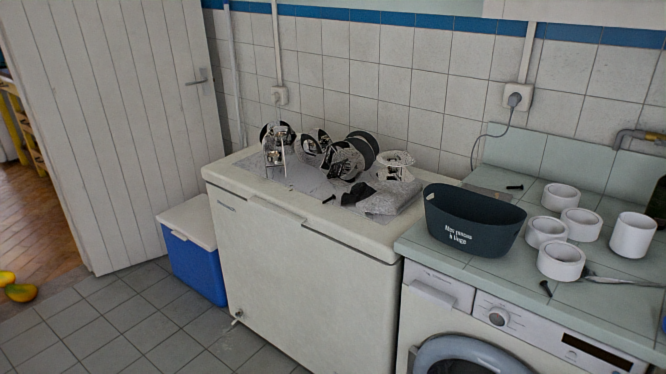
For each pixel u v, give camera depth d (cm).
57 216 304.8
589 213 120.3
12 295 223.2
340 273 143.2
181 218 224.4
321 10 181.1
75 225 235.0
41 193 335.0
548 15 105.4
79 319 217.9
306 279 157.5
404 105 173.7
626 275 104.4
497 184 145.6
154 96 221.7
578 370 102.8
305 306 165.2
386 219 137.0
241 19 213.9
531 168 149.3
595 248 113.9
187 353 197.7
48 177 359.0
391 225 134.5
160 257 260.7
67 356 197.8
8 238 282.4
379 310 137.8
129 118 219.7
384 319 138.2
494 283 103.2
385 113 180.9
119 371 190.1
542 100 139.6
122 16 200.2
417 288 121.4
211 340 204.0
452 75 155.7
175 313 219.9
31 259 262.1
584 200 135.2
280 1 194.3
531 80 139.4
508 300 102.3
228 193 168.7
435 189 122.9
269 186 158.7
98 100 209.1
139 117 222.0
